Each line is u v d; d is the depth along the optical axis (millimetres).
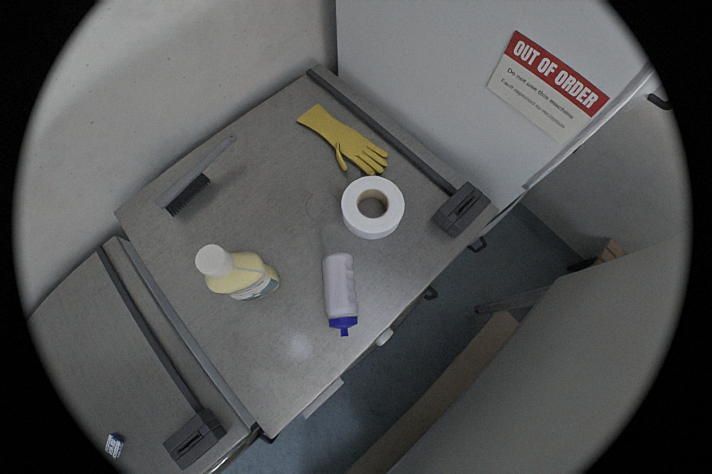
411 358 1671
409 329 1727
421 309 1768
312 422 1547
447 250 738
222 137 851
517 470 471
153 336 719
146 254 725
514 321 1519
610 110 461
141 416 658
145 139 808
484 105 678
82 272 784
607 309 643
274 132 858
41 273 802
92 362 697
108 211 877
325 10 932
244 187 794
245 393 619
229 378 629
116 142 744
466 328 1730
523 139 657
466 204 760
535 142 637
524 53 516
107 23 521
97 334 724
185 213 766
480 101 679
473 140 784
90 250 920
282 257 728
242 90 944
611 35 376
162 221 758
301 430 1531
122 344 719
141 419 655
